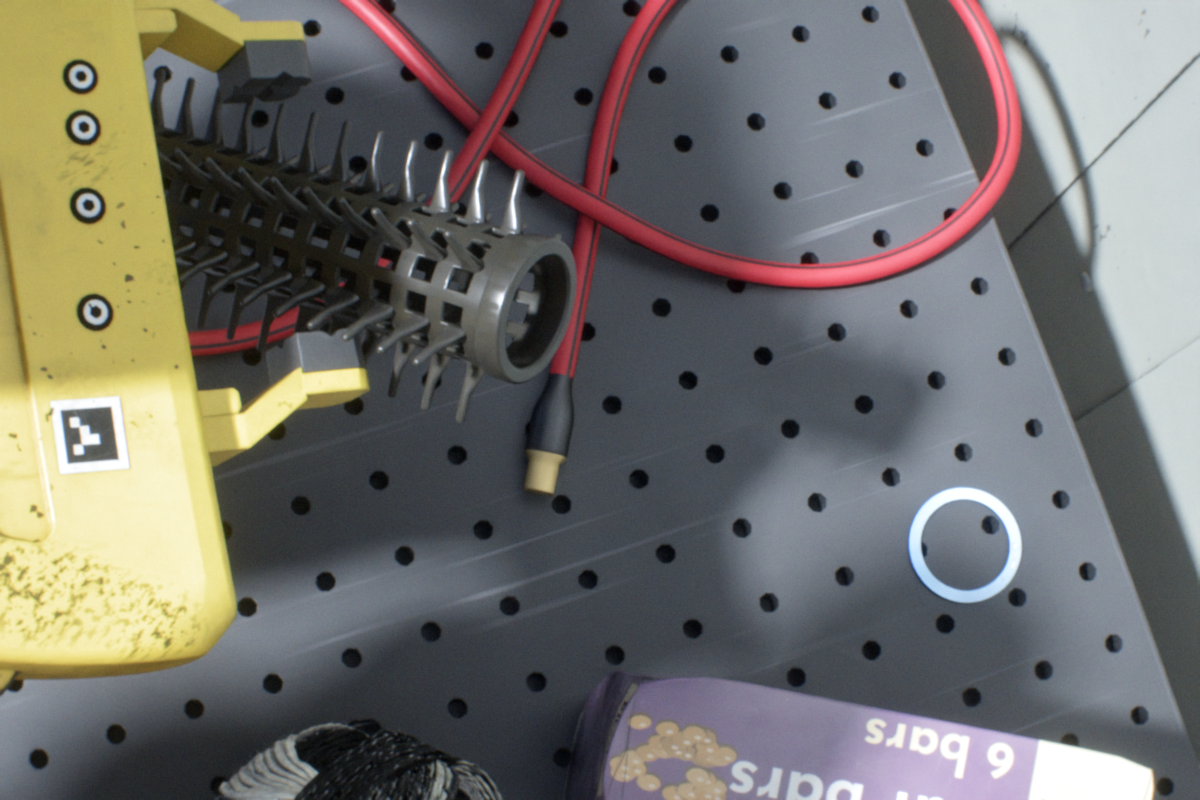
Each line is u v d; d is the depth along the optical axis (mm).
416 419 715
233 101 528
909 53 758
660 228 736
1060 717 717
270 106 732
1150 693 721
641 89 746
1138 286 823
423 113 736
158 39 506
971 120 943
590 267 724
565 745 699
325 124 732
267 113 731
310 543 704
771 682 709
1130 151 795
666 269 734
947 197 749
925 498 727
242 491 705
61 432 460
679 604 712
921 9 962
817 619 715
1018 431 735
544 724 700
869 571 720
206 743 687
